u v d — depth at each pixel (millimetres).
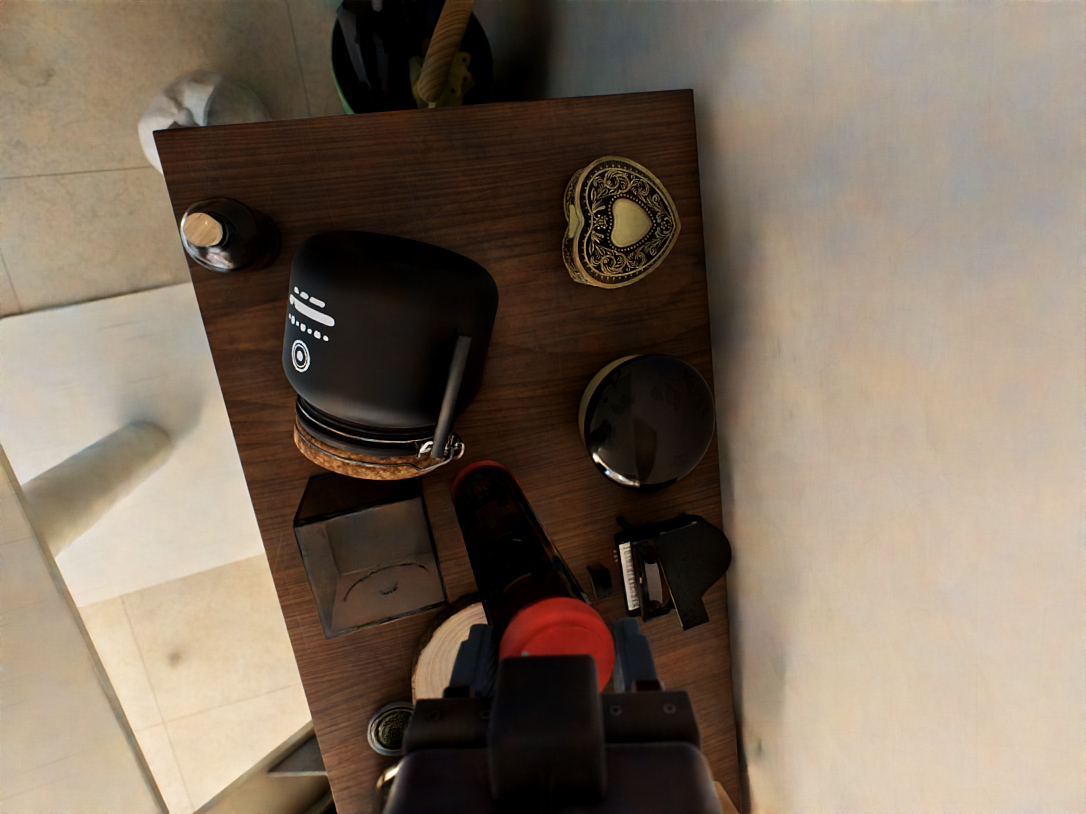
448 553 436
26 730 492
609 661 244
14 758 494
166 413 1180
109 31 1047
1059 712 257
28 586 471
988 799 302
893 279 297
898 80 274
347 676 433
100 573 1205
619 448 389
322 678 428
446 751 175
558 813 153
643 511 474
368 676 437
